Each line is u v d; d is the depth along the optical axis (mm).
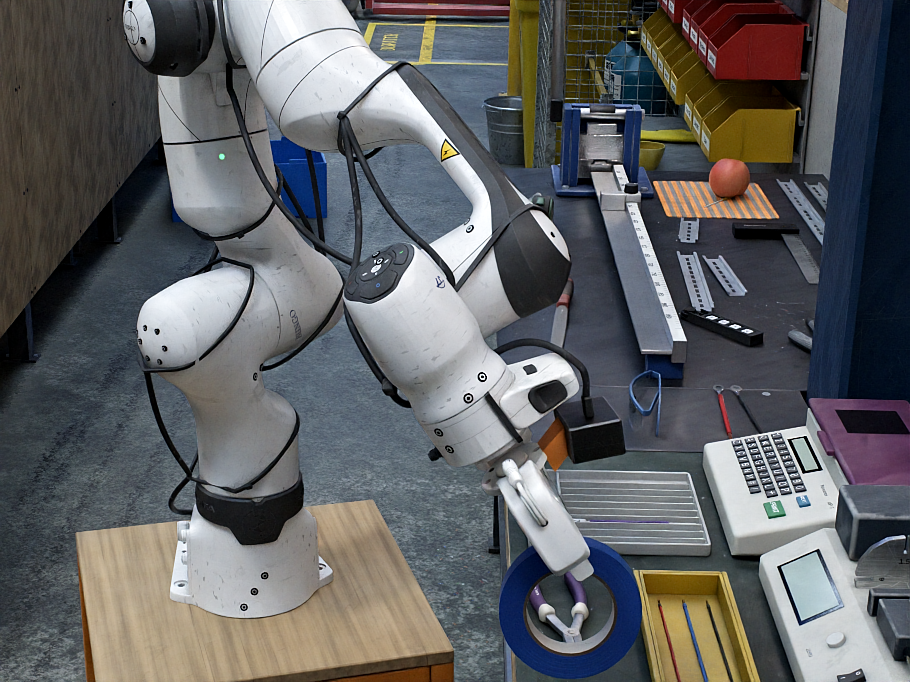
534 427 2106
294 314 1680
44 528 3731
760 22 3691
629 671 1553
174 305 1597
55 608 3389
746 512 1797
